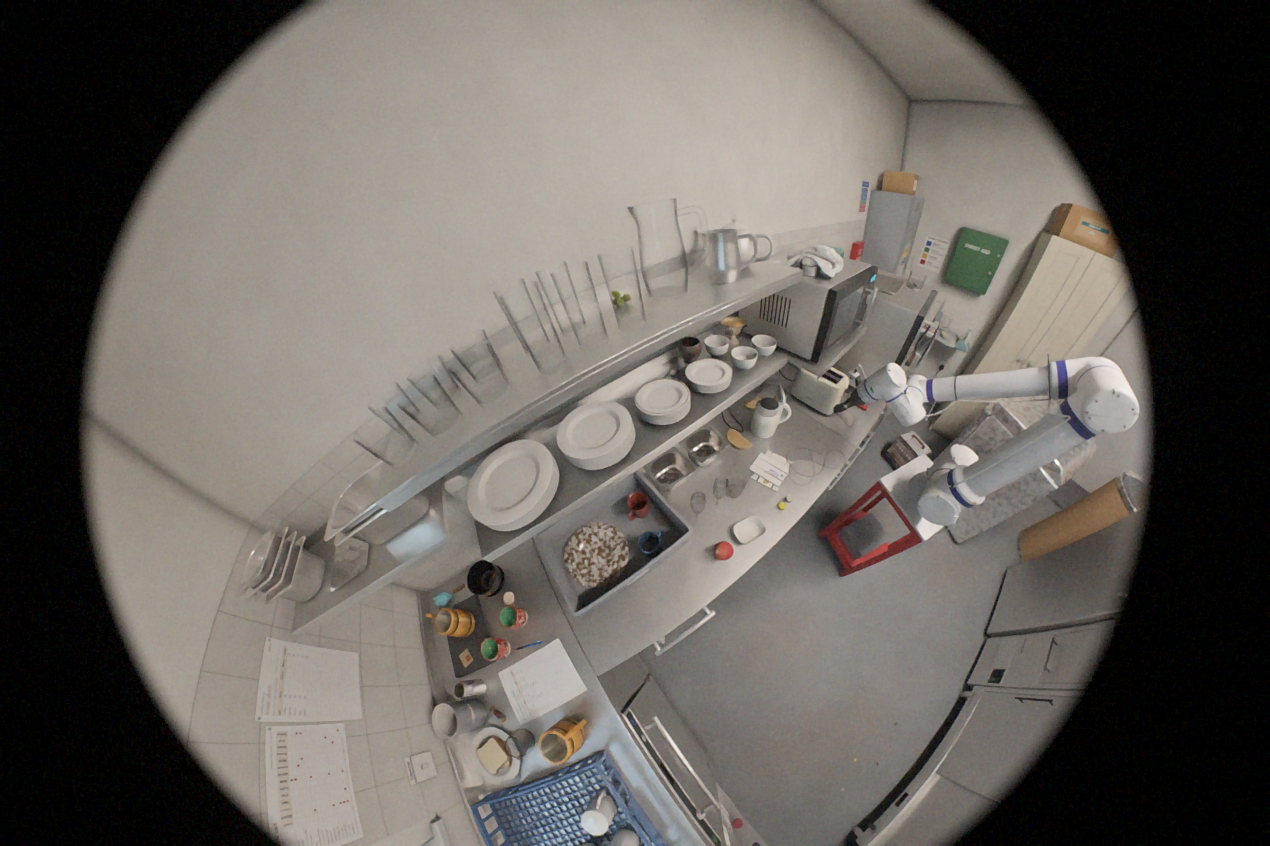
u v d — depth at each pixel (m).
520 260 0.488
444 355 0.520
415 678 0.591
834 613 1.114
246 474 0.325
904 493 0.790
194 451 0.213
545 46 0.208
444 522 0.479
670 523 0.968
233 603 0.224
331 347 0.362
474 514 0.579
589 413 0.723
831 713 0.753
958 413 1.291
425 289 0.419
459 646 0.749
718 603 1.389
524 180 0.384
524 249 0.477
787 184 0.662
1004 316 0.759
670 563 0.866
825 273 0.580
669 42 0.254
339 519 0.413
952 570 0.917
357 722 0.315
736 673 1.080
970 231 0.730
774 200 0.687
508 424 0.390
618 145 0.408
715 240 0.477
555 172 0.399
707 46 0.273
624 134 0.394
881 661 0.820
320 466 0.453
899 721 0.556
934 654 0.687
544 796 0.378
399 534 0.481
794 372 1.353
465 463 0.713
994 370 0.906
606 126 0.368
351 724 0.297
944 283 1.154
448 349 0.518
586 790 0.389
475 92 0.229
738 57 0.304
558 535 0.999
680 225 0.611
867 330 0.892
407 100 0.187
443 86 0.198
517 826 0.301
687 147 0.464
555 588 0.892
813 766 0.590
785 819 0.432
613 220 0.526
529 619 0.822
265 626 0.271
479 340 0.547
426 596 0.930
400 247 0.346
